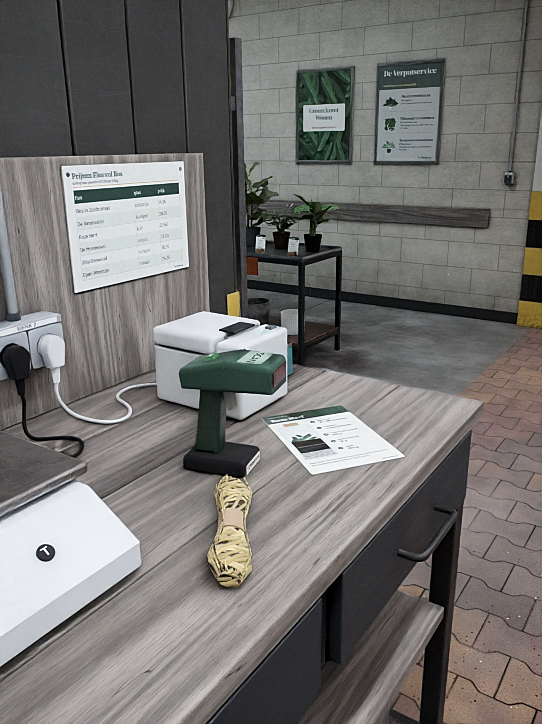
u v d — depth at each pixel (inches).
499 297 197.54
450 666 68.38
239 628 24.07
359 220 215.85
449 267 203.73
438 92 191.03
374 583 32.74
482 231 195.04
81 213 43.20
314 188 222.76
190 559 28.12
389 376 153.91
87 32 42.52
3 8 37.54
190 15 50.00
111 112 45.26
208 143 54.21
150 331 50.87
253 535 29.80
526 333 187.32
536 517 95.36
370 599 32.65
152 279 50.08
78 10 41.67
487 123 186.03
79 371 45.59
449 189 197.15
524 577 82.24
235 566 26.14
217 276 58.24
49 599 23.26
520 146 182.81
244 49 223.34
